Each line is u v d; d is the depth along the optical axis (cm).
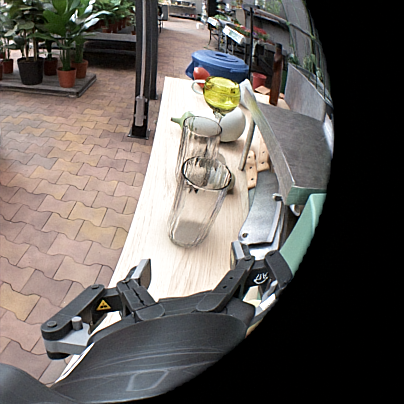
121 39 391.3
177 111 63.6
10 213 163.2
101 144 226.9
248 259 10.2
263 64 438.0
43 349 82.8
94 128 252.8
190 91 75.6
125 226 144.8
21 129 261.8
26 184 188.0
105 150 218.3
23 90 348.9
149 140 225.6
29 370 72.4
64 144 231.7
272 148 22.2
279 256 7.9
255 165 36.4
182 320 5.4
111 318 21.9
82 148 223.9
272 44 305.8
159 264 27.2
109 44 617.6
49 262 128.2
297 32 220.1
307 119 28.4
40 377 68.6
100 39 409.2
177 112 63.1
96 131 247.4
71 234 144.5
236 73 171.2
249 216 27.6
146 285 15.8
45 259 130.2
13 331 92.1
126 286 13.8
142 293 11.4
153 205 36.5
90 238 140.3
